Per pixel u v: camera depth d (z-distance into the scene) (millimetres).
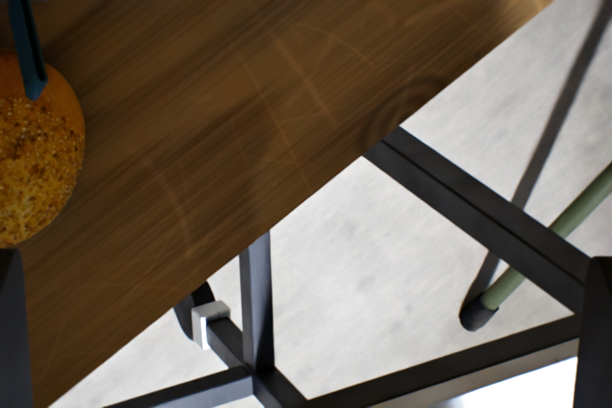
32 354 662
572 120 1921
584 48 1885
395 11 679
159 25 629
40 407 674
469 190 1143
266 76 662
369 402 913
